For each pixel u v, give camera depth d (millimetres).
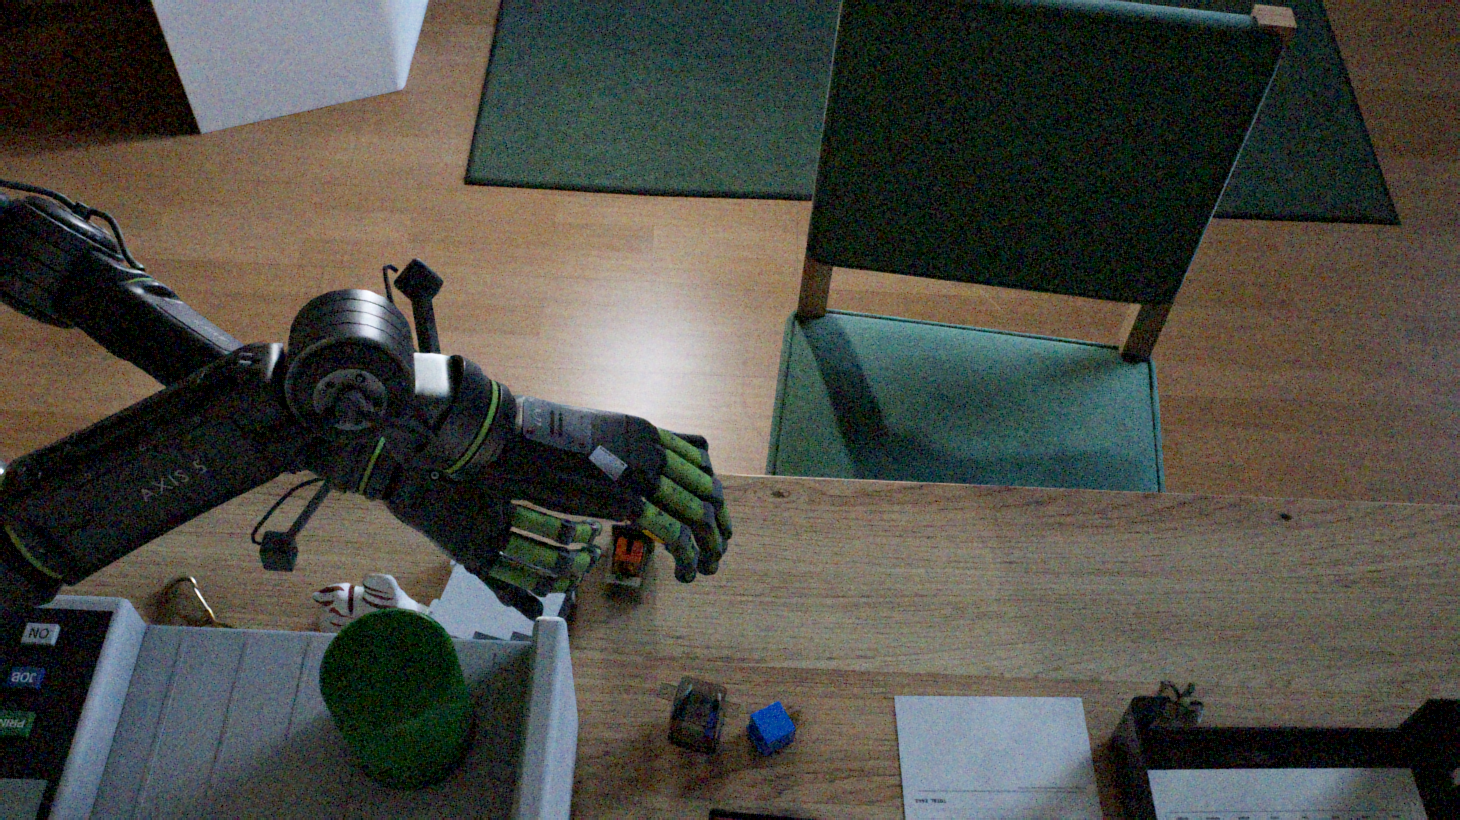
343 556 1073
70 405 2040
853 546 1095
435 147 2390
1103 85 1270
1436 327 2229
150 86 2454
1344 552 1109
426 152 2381
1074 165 1347
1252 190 2392
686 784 975
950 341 1548
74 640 823
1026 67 1265
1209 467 2050
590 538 962
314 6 2263
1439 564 1105
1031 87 1281
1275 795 980
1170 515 1123
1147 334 1527
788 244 2285
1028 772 987
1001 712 1014
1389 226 2360
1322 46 2630
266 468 688
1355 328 2222
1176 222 1384
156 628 870
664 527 741
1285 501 1136
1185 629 1062
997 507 1122
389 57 2403
